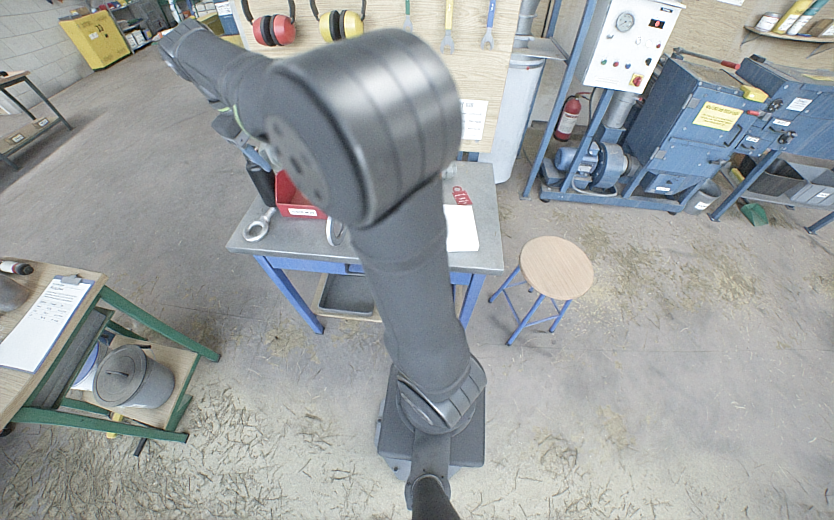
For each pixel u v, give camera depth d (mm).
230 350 1480
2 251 1904
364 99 124
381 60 133
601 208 2141
